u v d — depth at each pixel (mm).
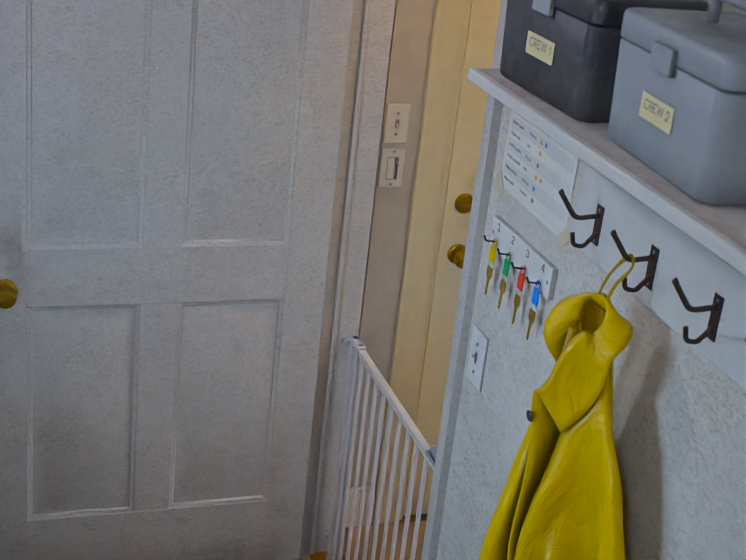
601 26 1611
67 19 2980
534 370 2263
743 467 1675
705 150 1373
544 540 1936
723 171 1372
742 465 1677
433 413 3970
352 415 3579
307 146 3291
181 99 3139
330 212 3388
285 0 3121
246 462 3630
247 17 3109
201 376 3473
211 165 3235
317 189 3349
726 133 1354
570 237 1982
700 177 1385
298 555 3817
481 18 3482
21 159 3078
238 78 3164
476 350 2493
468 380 2552
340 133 3349
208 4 3070
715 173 1373
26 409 3350
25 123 3045
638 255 1876
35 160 3099
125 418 3460
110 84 3073
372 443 3943
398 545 3960
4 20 2935
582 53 1636
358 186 3428
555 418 1863
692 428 1787
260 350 3497
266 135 3248
